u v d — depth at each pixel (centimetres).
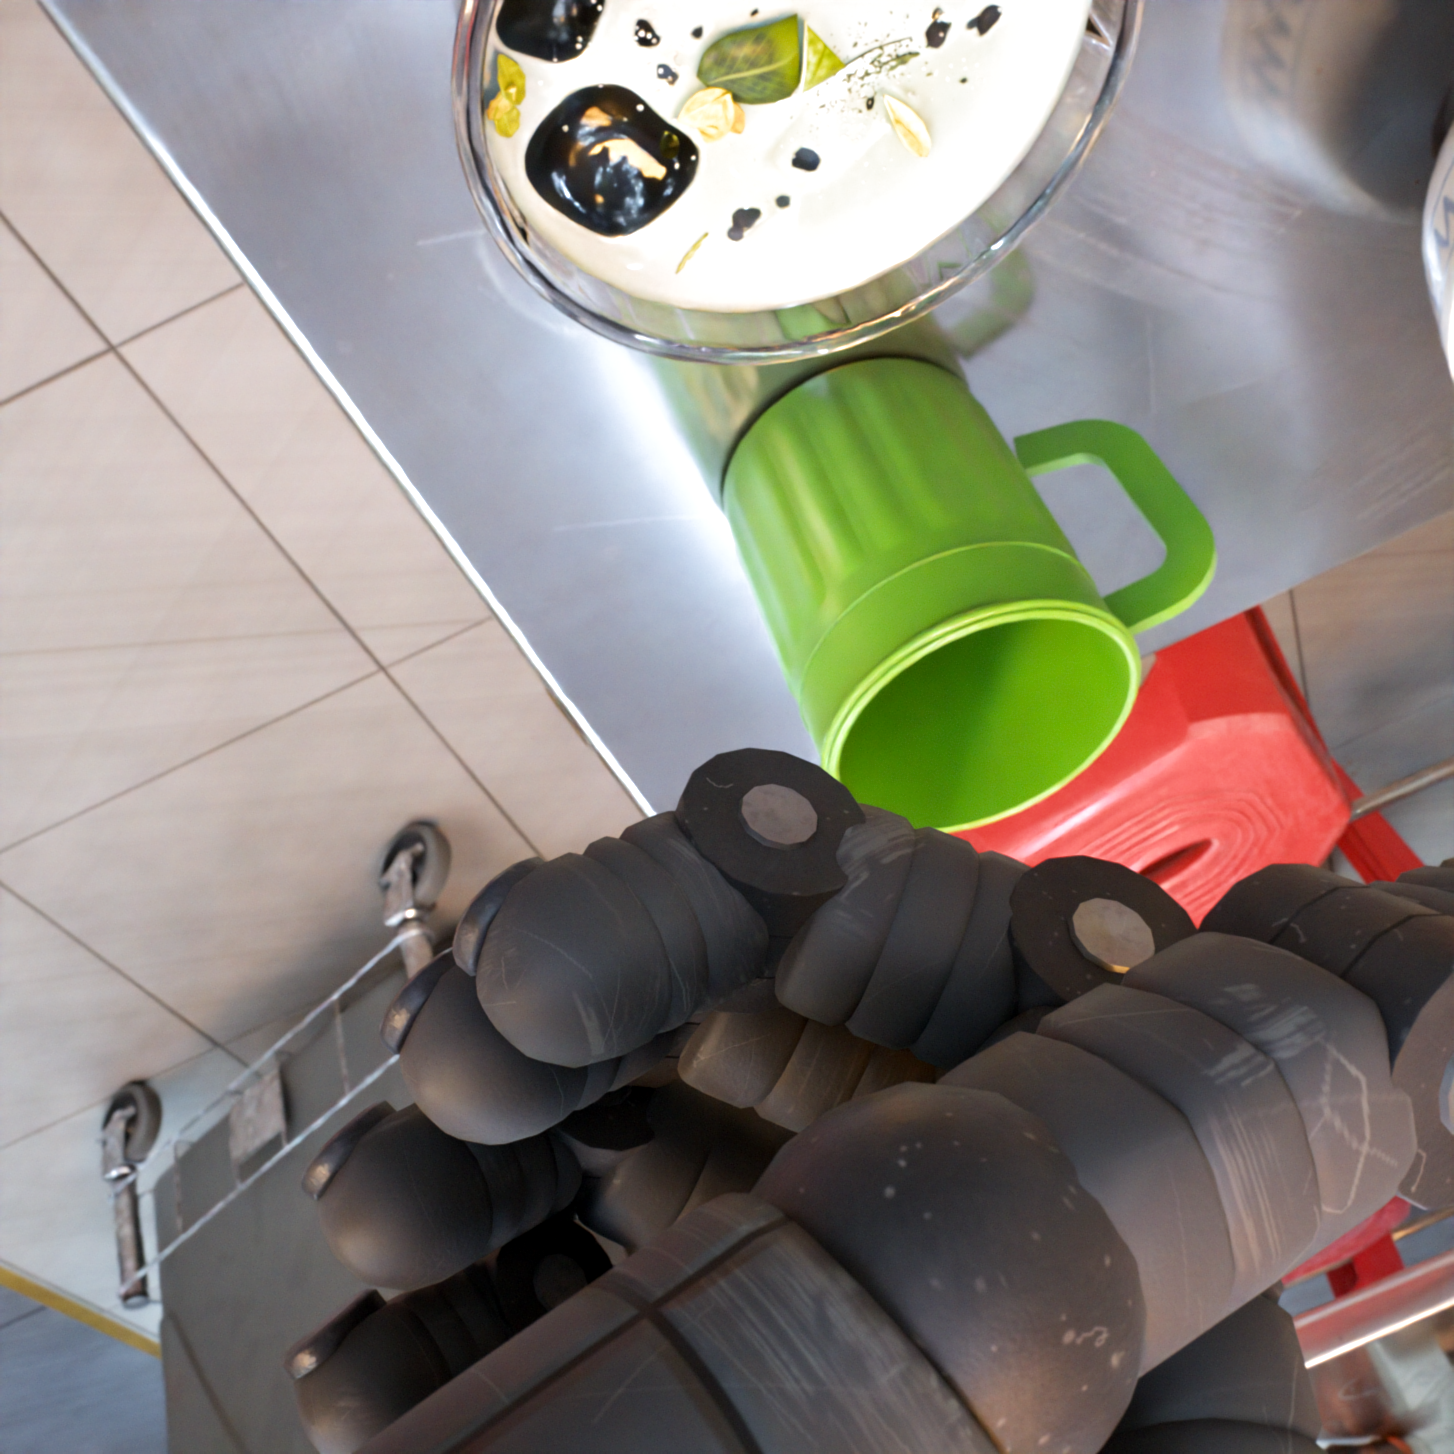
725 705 59.0
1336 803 137.4
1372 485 60.7
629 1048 12.9
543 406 47.9
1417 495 61.9
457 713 168.8
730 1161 15.7
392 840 178.6
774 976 13.9
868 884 13.4
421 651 161.8
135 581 146.2
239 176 40.6
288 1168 173.7
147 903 175.4
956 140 28.0
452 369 46.2
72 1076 192.1
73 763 158.9
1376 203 51.5
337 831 176.0
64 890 170.5
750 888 13.1
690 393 49.1
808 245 28.6
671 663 56.8
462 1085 13.6
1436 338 56.4
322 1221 14.5
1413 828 240.2
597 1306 9.3
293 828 173.8
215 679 156.6
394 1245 14.2
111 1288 226.6
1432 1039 10.8
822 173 27.7
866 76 26.6
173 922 178.6
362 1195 14.3
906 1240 9.3
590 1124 15.3
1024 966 13.3
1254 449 57.6
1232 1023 10.7
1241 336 53.8
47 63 114.1
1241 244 51.1
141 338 130.2
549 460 49.3
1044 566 45.3
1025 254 49.0
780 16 25.6
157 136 39.4
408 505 148.9
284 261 42.5
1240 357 54.4
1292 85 47.5
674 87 25.8
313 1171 14.5
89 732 156.7
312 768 168.5
